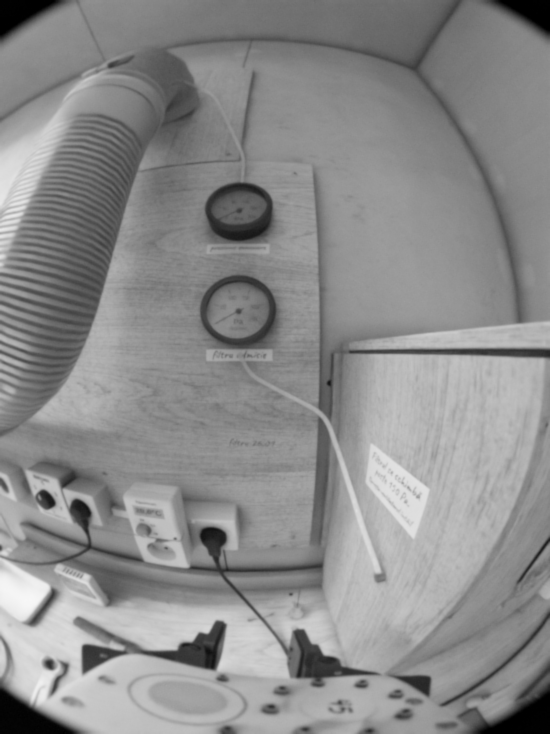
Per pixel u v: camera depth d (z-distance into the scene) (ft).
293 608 0.839
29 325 0.436
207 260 1.011
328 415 1.146
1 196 0.864
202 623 0.752
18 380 0.454
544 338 0.203
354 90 1.066
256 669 0.462
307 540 1.111
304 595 1.025
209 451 1.049
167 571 1.027
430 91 1.118
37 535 0.937
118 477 1.017
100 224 0.544
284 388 1.062
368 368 0.801
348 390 0.989
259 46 0.950
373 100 1.083
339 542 0.936
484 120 0.832
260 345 1.046
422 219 1.147
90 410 0.993
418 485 0.471
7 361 0.411
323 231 1.105
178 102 0.804
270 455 1.071
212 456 1.051
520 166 0.793
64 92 0.771
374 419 0.743
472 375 0.350
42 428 0.967
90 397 0.991
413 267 1.151
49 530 1.035
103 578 0.905
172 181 0.971
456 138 1.154
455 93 0.888
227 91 0.951
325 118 1.069
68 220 0.439
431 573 0.332
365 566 0.639
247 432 1.058
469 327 1.197
